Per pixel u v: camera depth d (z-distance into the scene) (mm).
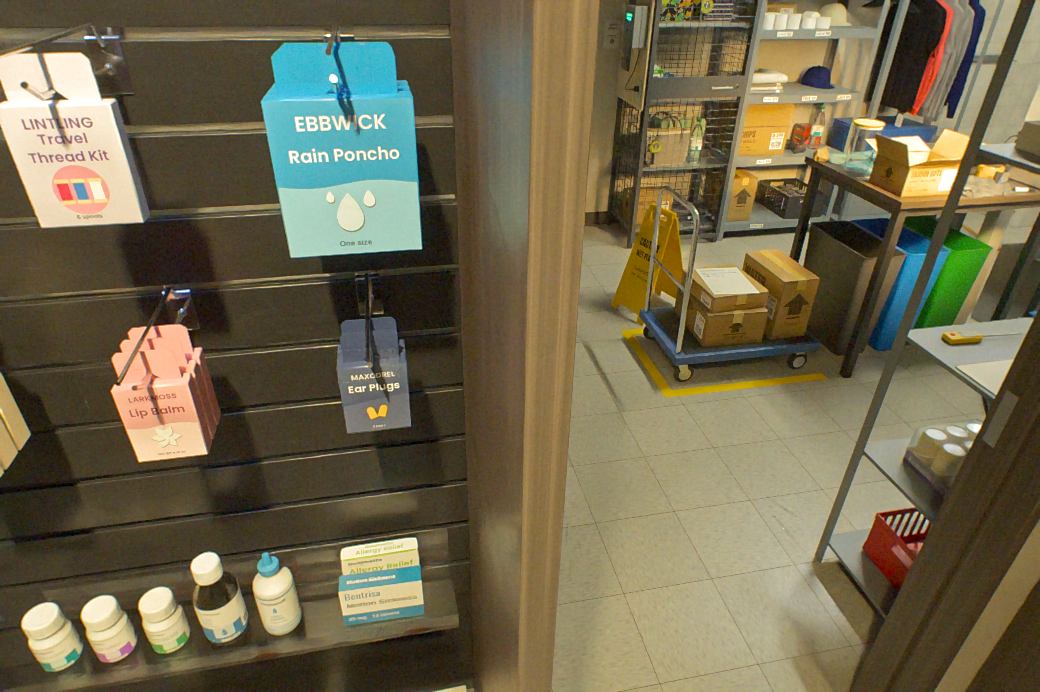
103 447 715
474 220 532
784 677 1860
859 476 2574
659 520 2364
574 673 1863
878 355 3343
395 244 525
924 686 1496
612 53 4255
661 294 3900
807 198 3304
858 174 2985
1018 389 1198
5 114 428
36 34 522
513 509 469
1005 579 1311
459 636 1027
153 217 608
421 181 633
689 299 3170
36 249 595
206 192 598
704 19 3919
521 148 327
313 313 682
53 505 741
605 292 3914
